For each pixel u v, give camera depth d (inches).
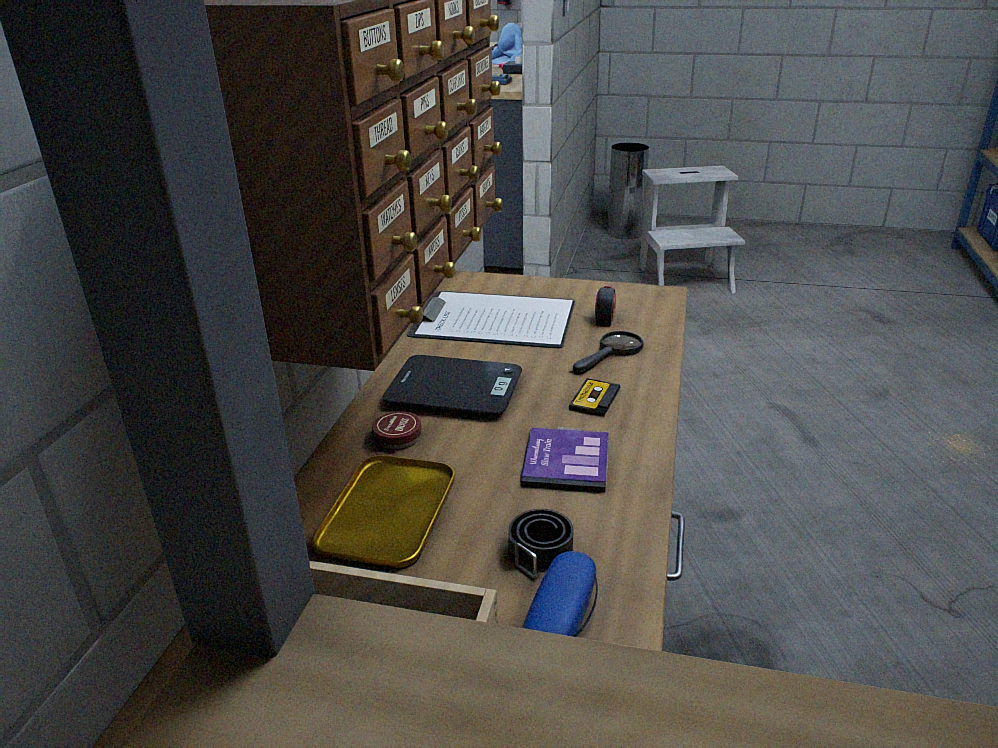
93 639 31.61
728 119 170.17
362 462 47.37
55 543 29.06
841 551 85.62
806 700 10.46
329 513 43.34
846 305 139.56
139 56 7.30
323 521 42.73
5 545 26.81
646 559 40.58
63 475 29.08
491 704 10.48
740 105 168.23
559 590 36.63
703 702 10.46
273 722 10.30
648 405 53.42
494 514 43.85
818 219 176.13
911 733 10.02
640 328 63.48
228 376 9.30
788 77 163.53
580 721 10.24
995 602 78.95
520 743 9.98
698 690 10.62
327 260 30.53
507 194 141.09
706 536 88.03
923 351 124.46
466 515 43.81
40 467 28.04
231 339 9.29
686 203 180.97
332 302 31.42
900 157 166.19
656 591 38.64
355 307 31.30
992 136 160.51
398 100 31.72
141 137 7.61
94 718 32.02
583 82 151.98
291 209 29.80
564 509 44.13
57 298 28.01
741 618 77.67
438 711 10.40
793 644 74.79
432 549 41.48
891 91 160.57
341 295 31.17
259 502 10.32
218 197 8.75
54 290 27.84
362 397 54.90
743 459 100.42
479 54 42.61
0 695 27.21
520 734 10.09
